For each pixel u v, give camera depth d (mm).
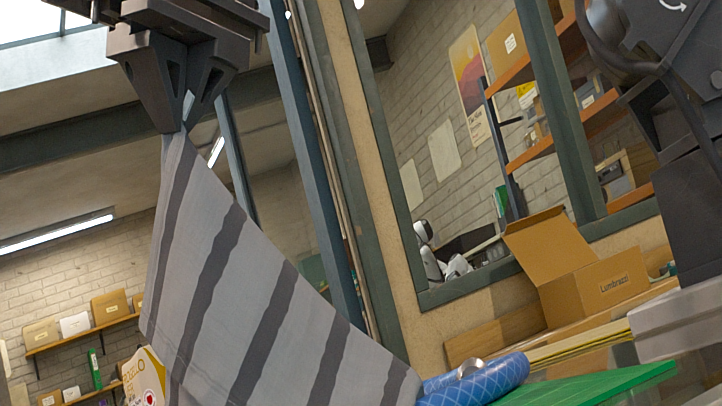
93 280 8901
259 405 509
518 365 584
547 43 2841
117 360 8836
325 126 2564
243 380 513
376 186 2535
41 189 7291
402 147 7283
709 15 579
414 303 2508
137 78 572
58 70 5475
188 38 568
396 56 7075
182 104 574
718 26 579
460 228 6661
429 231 4751
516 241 2552
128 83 5987
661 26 575
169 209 559
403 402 516
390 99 7316
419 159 7050
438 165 6772
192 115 575
